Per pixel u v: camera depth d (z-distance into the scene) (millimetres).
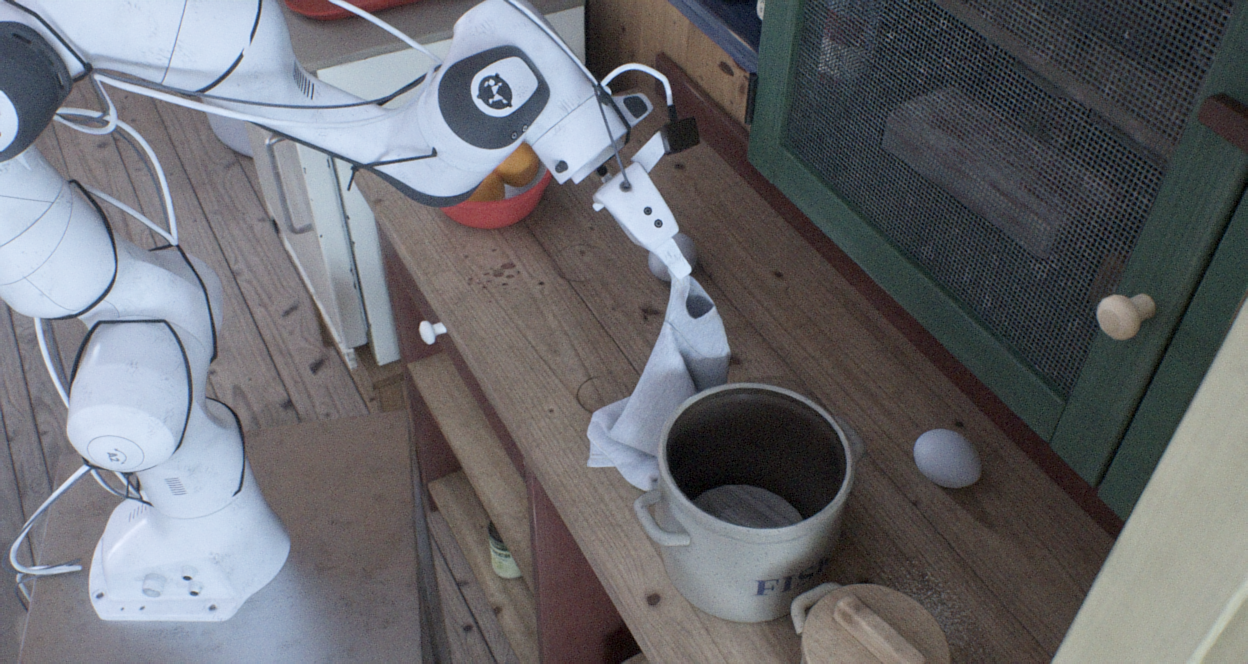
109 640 1275
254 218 2999
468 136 1003
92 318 1102
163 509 1219
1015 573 1227
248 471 1259
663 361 1205
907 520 1274
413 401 2088
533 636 2017
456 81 999
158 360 1061
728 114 1727
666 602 1191
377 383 2101
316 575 1340
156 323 1087
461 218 1587
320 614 1303
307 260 2082
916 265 898
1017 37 731
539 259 1583
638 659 1744
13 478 2374
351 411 2522
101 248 1017
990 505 1291
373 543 1373
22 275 977
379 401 2158
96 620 1293
